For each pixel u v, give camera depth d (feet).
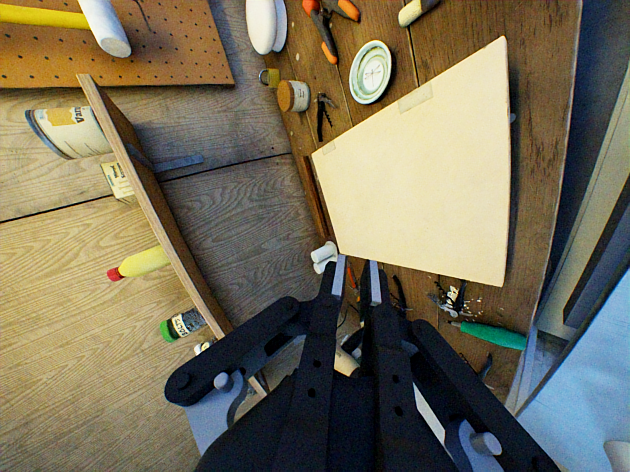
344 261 0.362
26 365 1.013
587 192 1.463
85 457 1.222
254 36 1.292
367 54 0.874
